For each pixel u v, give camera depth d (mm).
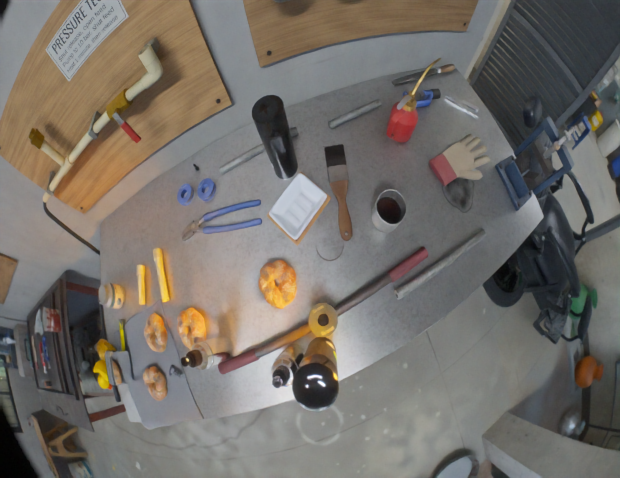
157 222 504
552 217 790
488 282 1237
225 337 409
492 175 551
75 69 152
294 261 480
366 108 589
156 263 444
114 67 227
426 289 459
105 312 406
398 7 433
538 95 1098
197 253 481
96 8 114
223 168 530
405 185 536
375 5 414
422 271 471
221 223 505
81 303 792
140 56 225
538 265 788
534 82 1083
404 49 594
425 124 599
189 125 471
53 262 392
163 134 439
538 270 784
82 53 146
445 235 497
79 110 214
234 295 453
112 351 325
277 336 429
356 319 442
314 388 234
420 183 538
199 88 406
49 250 343
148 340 376
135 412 318
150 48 233
